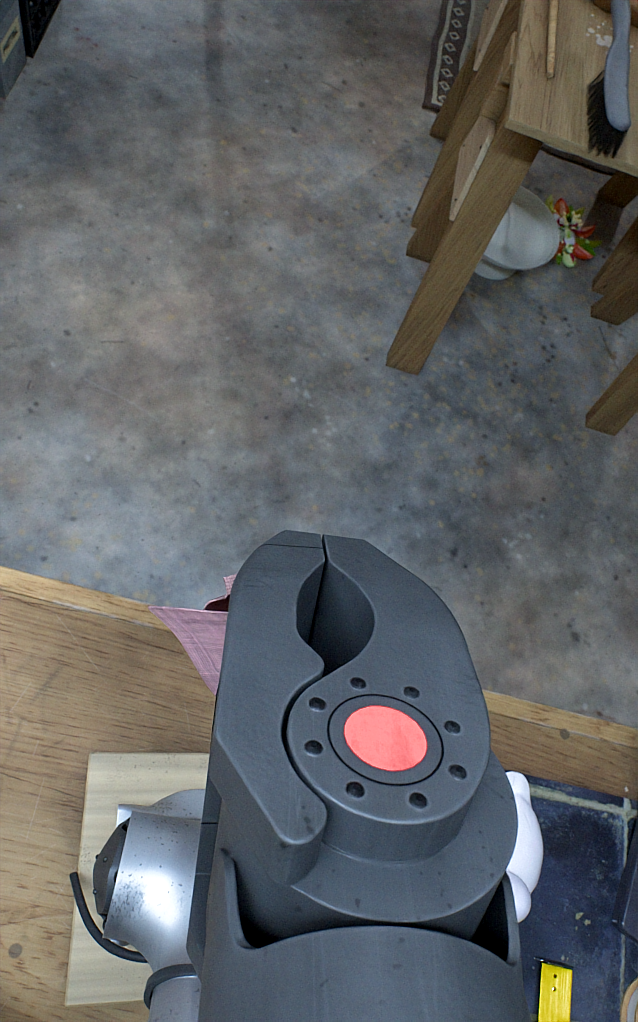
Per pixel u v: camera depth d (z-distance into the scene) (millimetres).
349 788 141
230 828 151
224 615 281
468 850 149
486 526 1737
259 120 2023
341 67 2176
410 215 2032
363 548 235
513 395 1895
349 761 148
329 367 1791
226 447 1649
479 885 143
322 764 146
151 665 568
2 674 541
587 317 2055
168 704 561
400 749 152
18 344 1618
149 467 1589
